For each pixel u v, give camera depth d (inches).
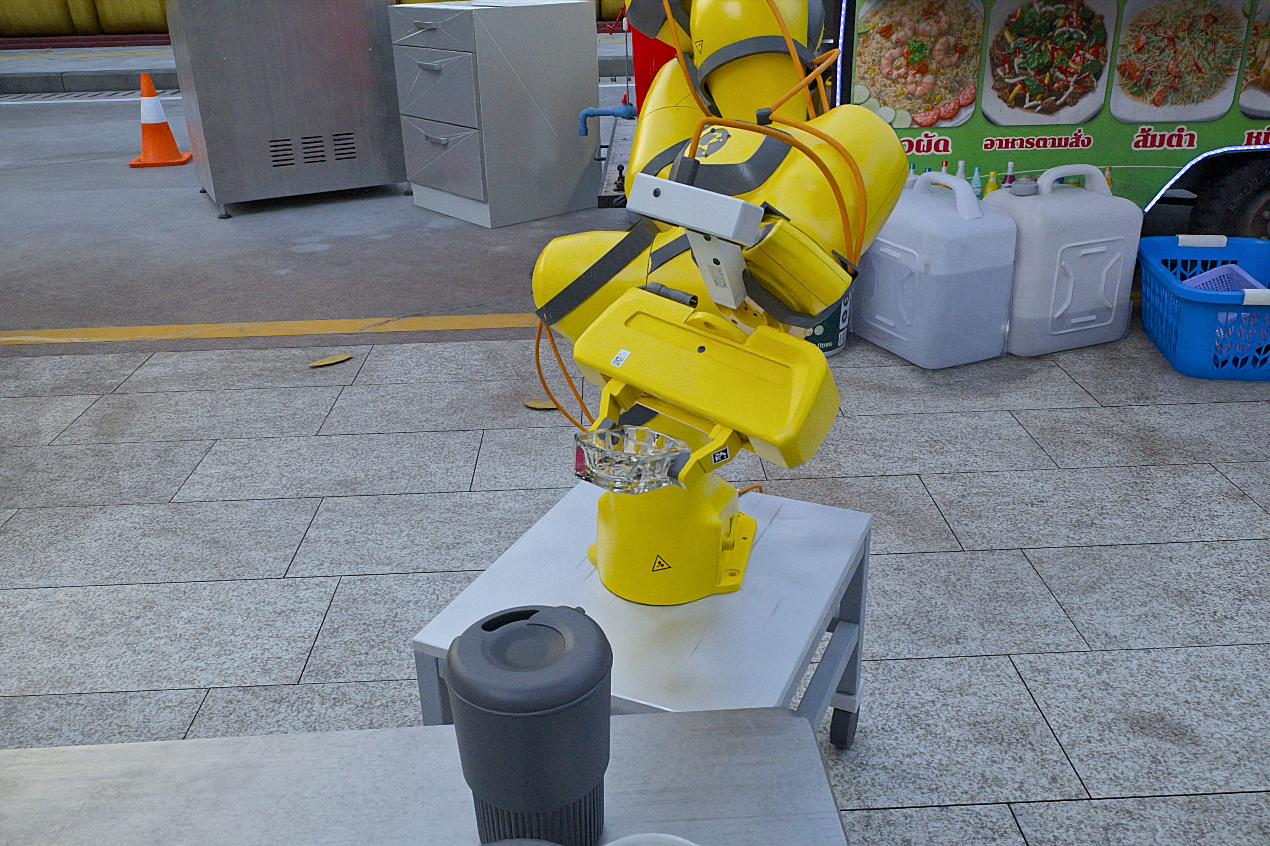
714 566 45.47
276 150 182.44
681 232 41.10
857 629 53.22
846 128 30.76
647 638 43.08
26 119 287.65
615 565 45.93
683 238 40.66
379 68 177.28
